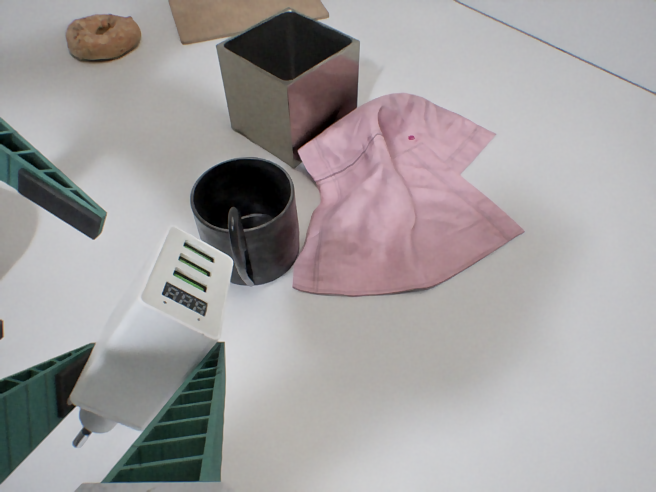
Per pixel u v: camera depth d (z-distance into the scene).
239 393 0.387
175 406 0.125
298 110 0.487
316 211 0.494
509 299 0.435
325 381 0.392
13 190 0.523
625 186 0.515
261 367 0.400
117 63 0.663
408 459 0.356
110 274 0.457
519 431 0.367
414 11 0.734
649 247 0.467
